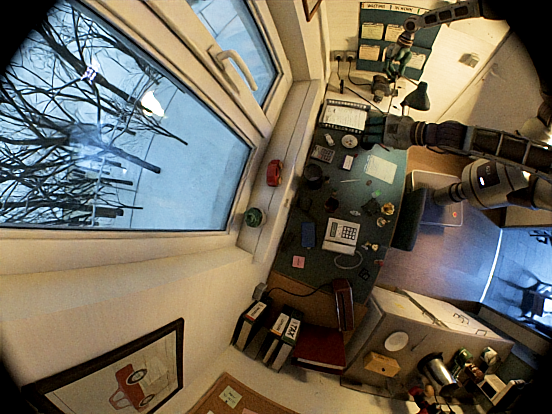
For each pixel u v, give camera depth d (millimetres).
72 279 103
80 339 73
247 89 348
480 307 601
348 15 361
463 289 794
